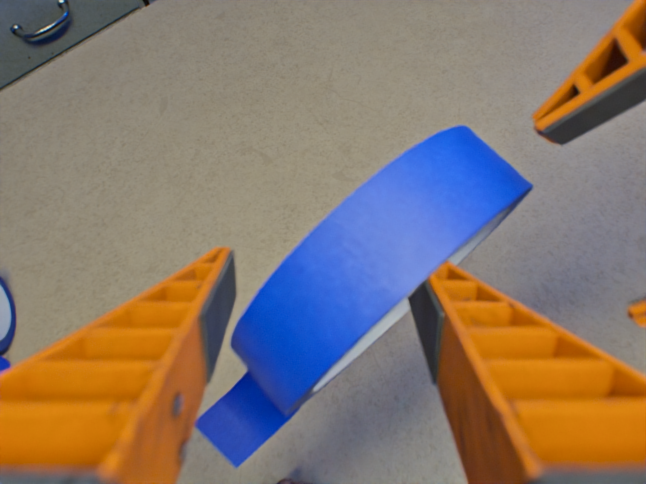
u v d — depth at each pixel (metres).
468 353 0.080
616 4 0.682
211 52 0.709
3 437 0.068
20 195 0.624
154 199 0.604
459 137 0.120
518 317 0.095
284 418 0.181
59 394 0.078
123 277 0.560
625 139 0.584
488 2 0.705
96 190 0.617
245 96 0.666
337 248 0.104
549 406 0.068
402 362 0.491
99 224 0.594
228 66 0.693
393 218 0.103
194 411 0.091
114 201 0.607
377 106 0.638
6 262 0.582
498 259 0.530
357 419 0.471
